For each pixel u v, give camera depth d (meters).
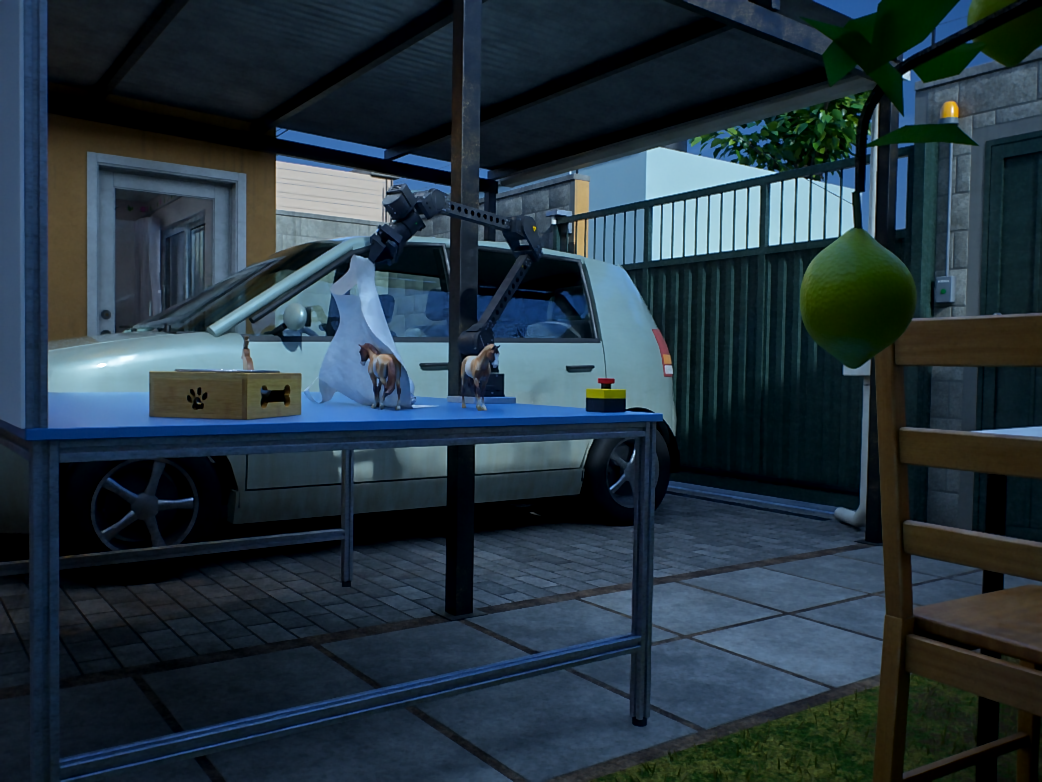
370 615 2.990
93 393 2.758
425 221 9.450
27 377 1.299
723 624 2.937
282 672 2.411
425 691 1.739
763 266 5.697
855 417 5.198
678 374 6.353
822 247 5.340
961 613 1.438
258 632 2.777
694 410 6.224
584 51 4.554
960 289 4.762
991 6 0.570
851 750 1.975
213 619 2.908
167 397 1.620
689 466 6.216
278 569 3.633
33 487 1.318
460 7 2.915
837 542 4.418
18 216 1.296
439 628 2.840
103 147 5.562
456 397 2.502
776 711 2.198
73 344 3.376
